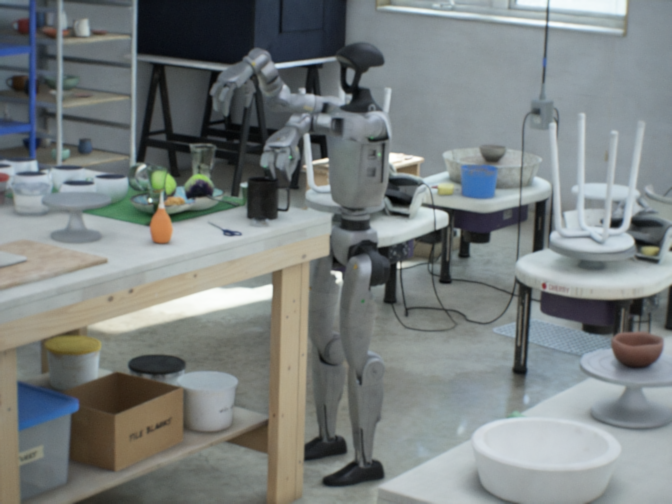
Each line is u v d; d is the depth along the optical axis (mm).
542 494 2680
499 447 2846
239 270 4304
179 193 4690
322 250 4604
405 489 2760
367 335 4819
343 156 4770
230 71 4671
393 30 9261
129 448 4321
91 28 8927
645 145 8462
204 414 4603
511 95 8884
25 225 4347
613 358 3183
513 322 6736
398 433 5376
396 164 7739
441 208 7349
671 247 6616
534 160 7570
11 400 3738
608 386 3347
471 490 2764
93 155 8365
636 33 8376
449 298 7076
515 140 8920
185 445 4502
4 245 4067
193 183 4580
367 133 4518
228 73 4664
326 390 5078
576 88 8642
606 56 8503
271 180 4547
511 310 6917
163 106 9354
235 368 6004
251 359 6119
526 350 6037
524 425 2883
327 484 4895
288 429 4683
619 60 8463
